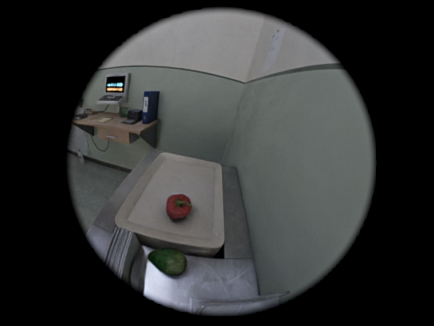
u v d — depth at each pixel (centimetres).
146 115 98.8
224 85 110.0
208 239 34.2
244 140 76.8
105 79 92.1
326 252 13.7
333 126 18.5
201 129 132.4
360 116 12.3
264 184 42.3
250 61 97.6
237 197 58.5
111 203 35.9
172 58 93.3
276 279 21.7
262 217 38.2
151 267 24.5
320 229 17.0
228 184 65.2
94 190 111.2
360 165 12.3
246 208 52.4
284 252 23.6
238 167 77.9
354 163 13.5
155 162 56.7
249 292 24.1
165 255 23.7
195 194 48.8
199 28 78.5
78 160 134.0
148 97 90.9
